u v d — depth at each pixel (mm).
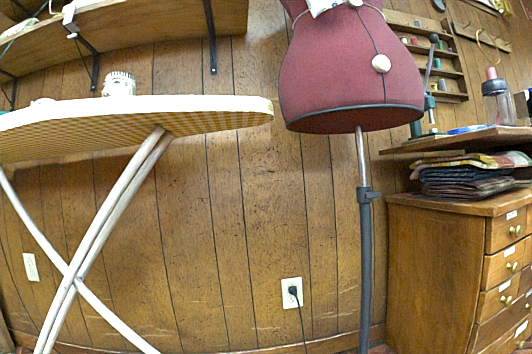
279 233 744
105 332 667
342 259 763
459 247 445
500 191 450
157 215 706
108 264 681
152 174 708
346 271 764
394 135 797
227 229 727
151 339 686
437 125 822
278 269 740
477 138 370
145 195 703
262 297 732
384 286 778
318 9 392
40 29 462
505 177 479
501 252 361
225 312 718
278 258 741
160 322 693
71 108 321
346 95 395
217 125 536
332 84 401
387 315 741
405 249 659
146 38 676
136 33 637
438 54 800
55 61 648
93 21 522
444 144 468
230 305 720
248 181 738
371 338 757
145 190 704
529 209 377
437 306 499
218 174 729
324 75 405
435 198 557
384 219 783
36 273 638
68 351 630
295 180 753
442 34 782
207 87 733
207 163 729
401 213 680
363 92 388
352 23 412
